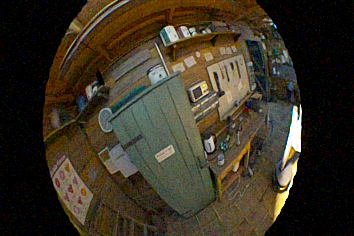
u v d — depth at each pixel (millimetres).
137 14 398
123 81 864
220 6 473
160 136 682
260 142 1159
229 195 1094
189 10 719
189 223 1060
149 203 1358
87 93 645
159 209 1463
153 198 1341
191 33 766
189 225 1027
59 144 302
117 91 871
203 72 1046
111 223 545
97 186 703
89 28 199
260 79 2002
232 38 1002
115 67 799
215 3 434
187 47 928
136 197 1261
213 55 1017
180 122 693
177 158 762
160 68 713
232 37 990
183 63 969
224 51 1028
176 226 1093
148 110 620
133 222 742
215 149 1070
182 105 667
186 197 938
